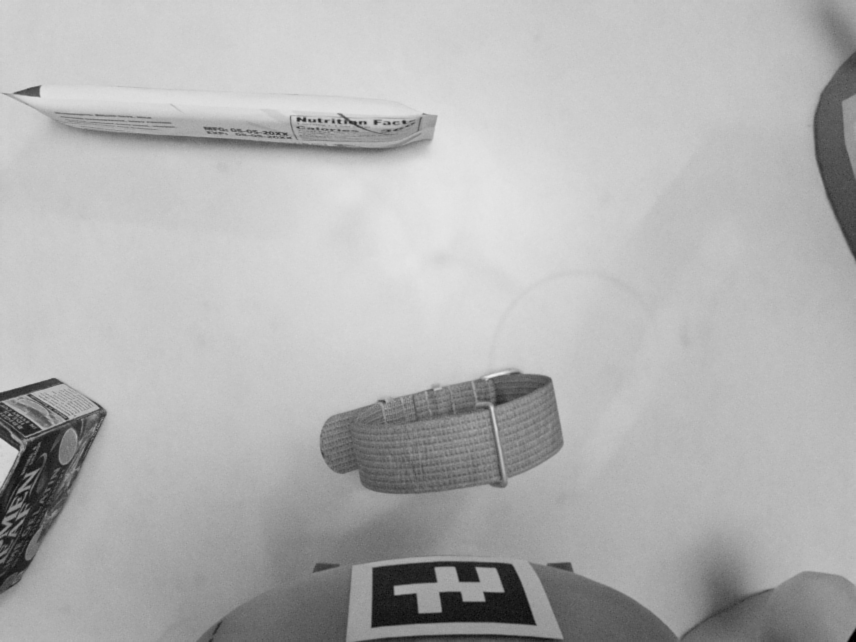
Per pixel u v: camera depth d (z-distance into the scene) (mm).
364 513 250
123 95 267
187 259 292
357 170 273
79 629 281
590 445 225
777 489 192
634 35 241
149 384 289
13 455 227
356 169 273
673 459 211
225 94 255
